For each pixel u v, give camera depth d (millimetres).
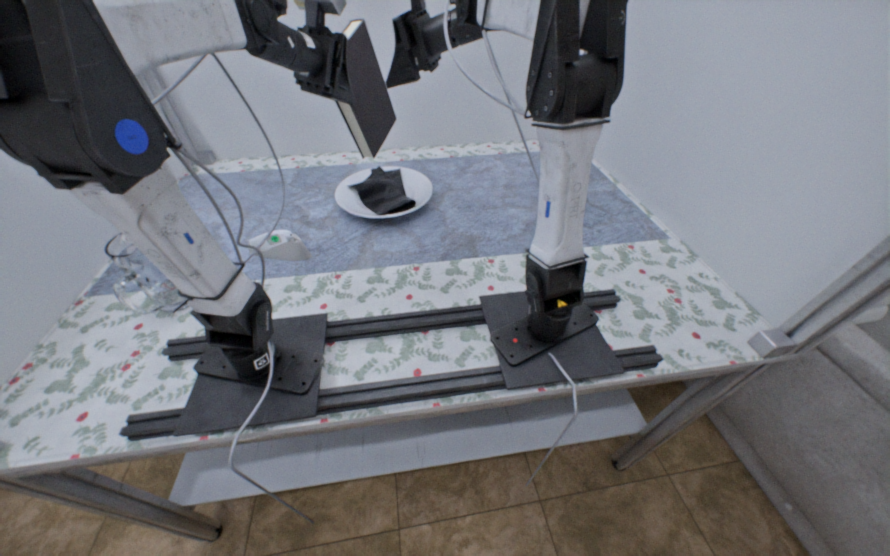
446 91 1107
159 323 648
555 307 525
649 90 878
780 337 577
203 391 509
